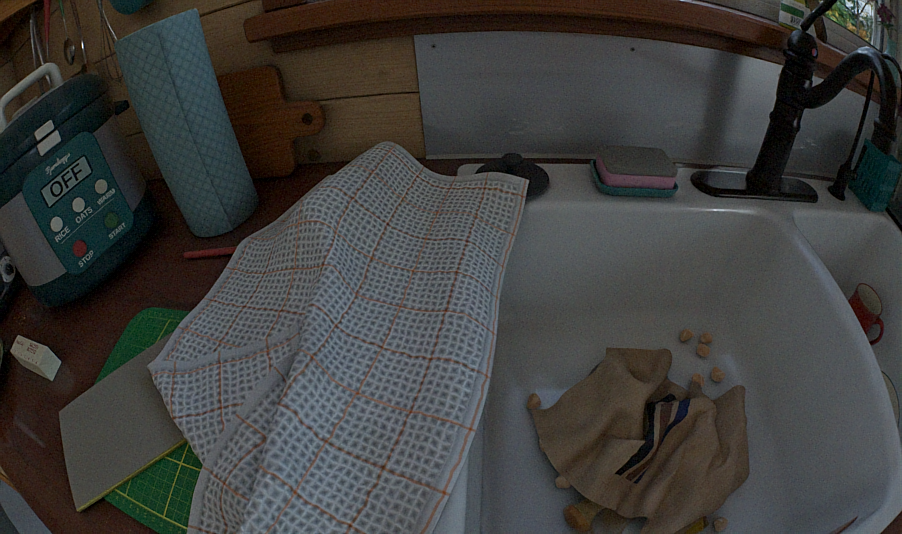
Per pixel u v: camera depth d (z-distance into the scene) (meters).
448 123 0.524
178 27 0.302
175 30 0.300
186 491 0.205
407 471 0.223
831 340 0.277
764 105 0.441
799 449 0.284
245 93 0.484
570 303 0.528
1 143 0.202
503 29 0.422
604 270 0.489
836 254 0.434
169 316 0.341
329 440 0.240
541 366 0.493
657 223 0.438
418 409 0.258
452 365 0.279
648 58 0.432
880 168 0.345
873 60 0.147
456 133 0.534
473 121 0.520
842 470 0.196
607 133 0.512
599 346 0.508
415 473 0.221
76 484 0.175
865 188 0.433
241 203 0.457
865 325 0.368
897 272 0.337
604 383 0.410
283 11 0.386
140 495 0.193
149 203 0.455
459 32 0.439
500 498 0.360
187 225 0.477
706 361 0.463
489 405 0.435
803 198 0.412
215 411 0.247
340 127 0.541
